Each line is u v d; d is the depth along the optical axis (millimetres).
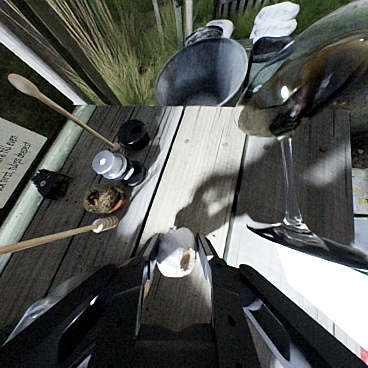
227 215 115
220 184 126
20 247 63
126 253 127
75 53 216
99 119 210
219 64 415
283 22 735
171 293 107
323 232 95
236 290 50
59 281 135
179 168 143
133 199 145
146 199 140
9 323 135
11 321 135
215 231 114
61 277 136
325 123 119
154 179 146
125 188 152
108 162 100
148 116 182
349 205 96
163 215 130
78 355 65
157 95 370
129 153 168
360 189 719
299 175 111
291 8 767
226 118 149
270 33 795
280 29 764
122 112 200
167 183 141
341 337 78
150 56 1631
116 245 132
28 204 186
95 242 139
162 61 1496
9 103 168
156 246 83
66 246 148
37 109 195
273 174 117
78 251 141
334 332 79
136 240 130
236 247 106
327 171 107
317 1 1138
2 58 154
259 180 118
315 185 106
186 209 126
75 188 173
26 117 186
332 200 100
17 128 180
